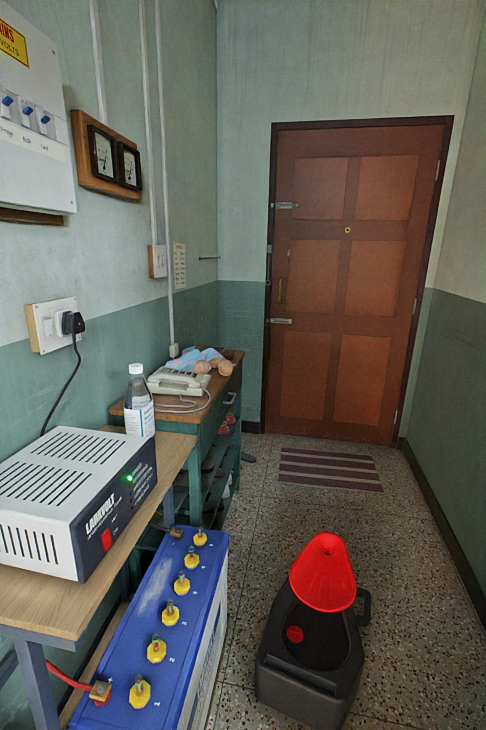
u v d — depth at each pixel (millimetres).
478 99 1723
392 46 1841
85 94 919
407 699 1102
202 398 1220
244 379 2569
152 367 1455
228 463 1806
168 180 1474
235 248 2299
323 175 2077
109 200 1062
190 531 1090
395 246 2121
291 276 2286
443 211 2022
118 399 1202
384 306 2236
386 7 1799
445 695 1114
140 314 1315
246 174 2154
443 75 1838
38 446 737
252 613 1354
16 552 580
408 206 2045
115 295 1135
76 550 544
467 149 1807
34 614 528
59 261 870
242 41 1954
